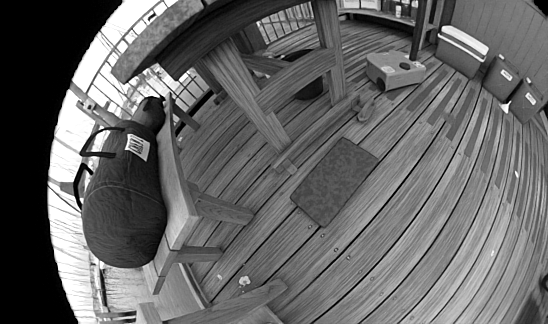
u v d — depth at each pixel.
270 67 0.523
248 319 0.454
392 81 0.740
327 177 0.705
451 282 0.515
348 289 0.589
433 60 0.918
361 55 1.007
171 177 0.330
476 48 0.520
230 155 0.881
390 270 0.586
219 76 0.290
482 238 0.534
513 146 0.605
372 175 0.708
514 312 0.318
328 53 0.482
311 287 0.612
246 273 0.666
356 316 0.549
